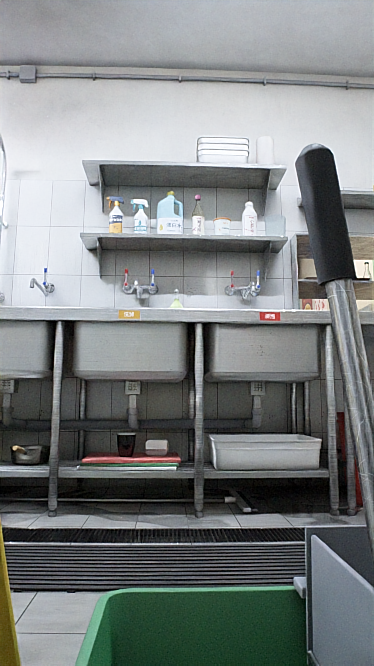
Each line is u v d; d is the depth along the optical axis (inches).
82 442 95.27
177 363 76.53
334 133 112.06
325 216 12.85
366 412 12.18
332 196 12.91
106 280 104.01
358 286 105.53
